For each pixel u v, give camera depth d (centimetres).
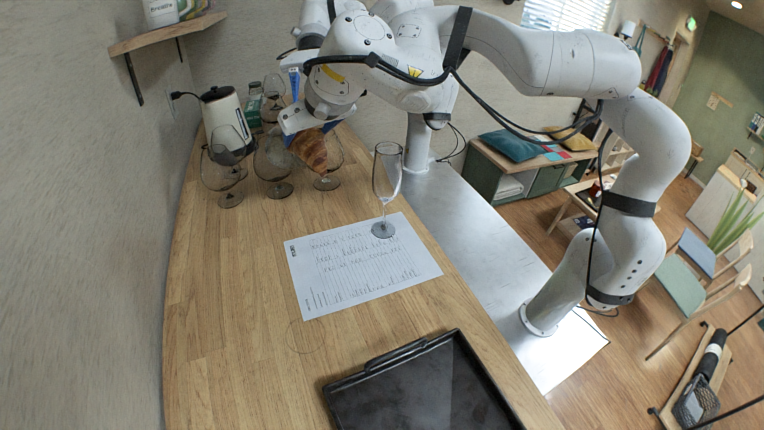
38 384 13.1
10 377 9.8
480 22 28.3
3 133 12.5
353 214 69.4
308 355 44.4
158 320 45.5
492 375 43.4
